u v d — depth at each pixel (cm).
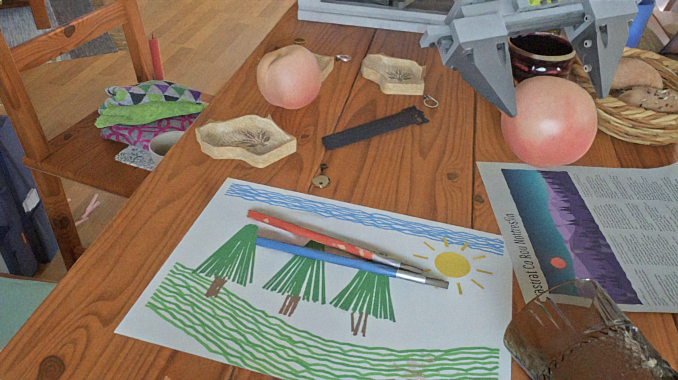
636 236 53.6
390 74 77.3
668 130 64.1
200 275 46.6
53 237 145.1
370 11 91.7
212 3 307.3
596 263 50.3
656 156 65.7
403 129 67.5
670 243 53.1
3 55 95.7
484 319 44.5
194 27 278.6
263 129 63.9
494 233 53.0
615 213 56.4
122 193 101.6
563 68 65.3
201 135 61.1
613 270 49.8
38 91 218.3
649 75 70.1
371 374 39.9
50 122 200.8
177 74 236.6
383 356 41.2
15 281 79.5
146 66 130.3
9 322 73.2
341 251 49.8
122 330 41.7
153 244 49.3
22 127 102.4
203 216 52.6
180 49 256.8
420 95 74.8
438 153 63.6
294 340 41.9
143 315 43.0
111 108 113.0
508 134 46.8
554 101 43.7
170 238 50.0
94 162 107.3
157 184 56.2
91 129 116.5
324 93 73.8
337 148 63.3
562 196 58.2
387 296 45.9
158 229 50.9
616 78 70.7
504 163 62.6
